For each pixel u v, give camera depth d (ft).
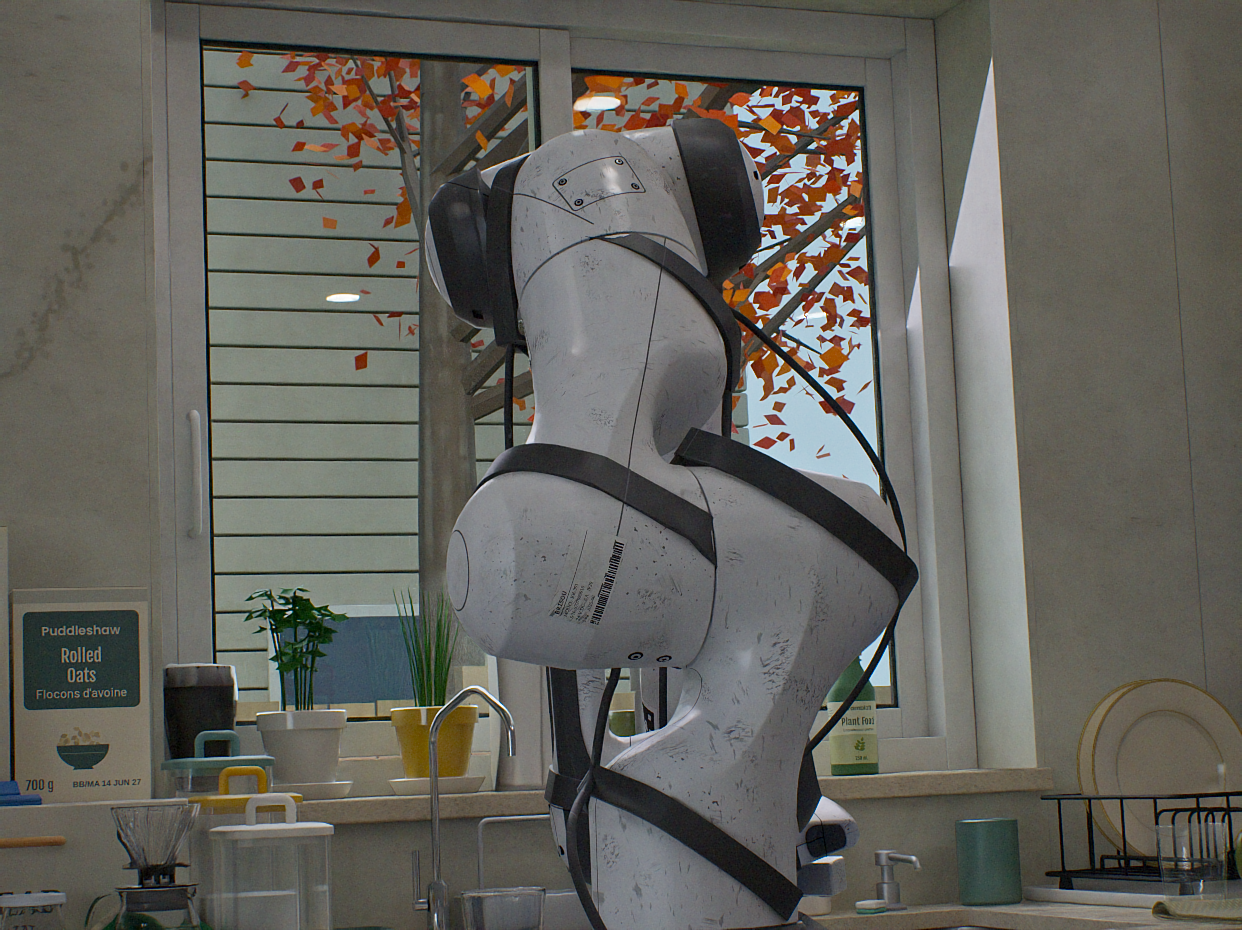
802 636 4.281
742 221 5.082
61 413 8.981
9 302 8.967
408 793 9.371
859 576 4.348
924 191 10.944
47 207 9.061
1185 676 10.519
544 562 4.167
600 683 5.399
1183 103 10.900
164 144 9.753
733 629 4.280
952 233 10.906
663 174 5.056
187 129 9.831
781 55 10.951
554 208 4.699
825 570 4.313
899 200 11.062
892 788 9.891
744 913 4.181
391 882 9.186
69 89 9.148
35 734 8.444
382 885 9.173
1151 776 9.800
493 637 4.227
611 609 4.199
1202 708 9.911
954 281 10.887
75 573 8.924
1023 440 10.389
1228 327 10.829
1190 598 10.578
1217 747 9.913
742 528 4.279
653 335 4.491
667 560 4.220
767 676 4.260
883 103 11.102
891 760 10.523
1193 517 10.637
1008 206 10.513
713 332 4.605
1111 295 10.637
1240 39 11.054
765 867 4.198
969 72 10.769
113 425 9.042
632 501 4.236
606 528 4.199
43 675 8.478
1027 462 10.382
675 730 4.320
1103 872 9.691
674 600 4.231
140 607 8.614
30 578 8.865
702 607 4.253
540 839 9.412
